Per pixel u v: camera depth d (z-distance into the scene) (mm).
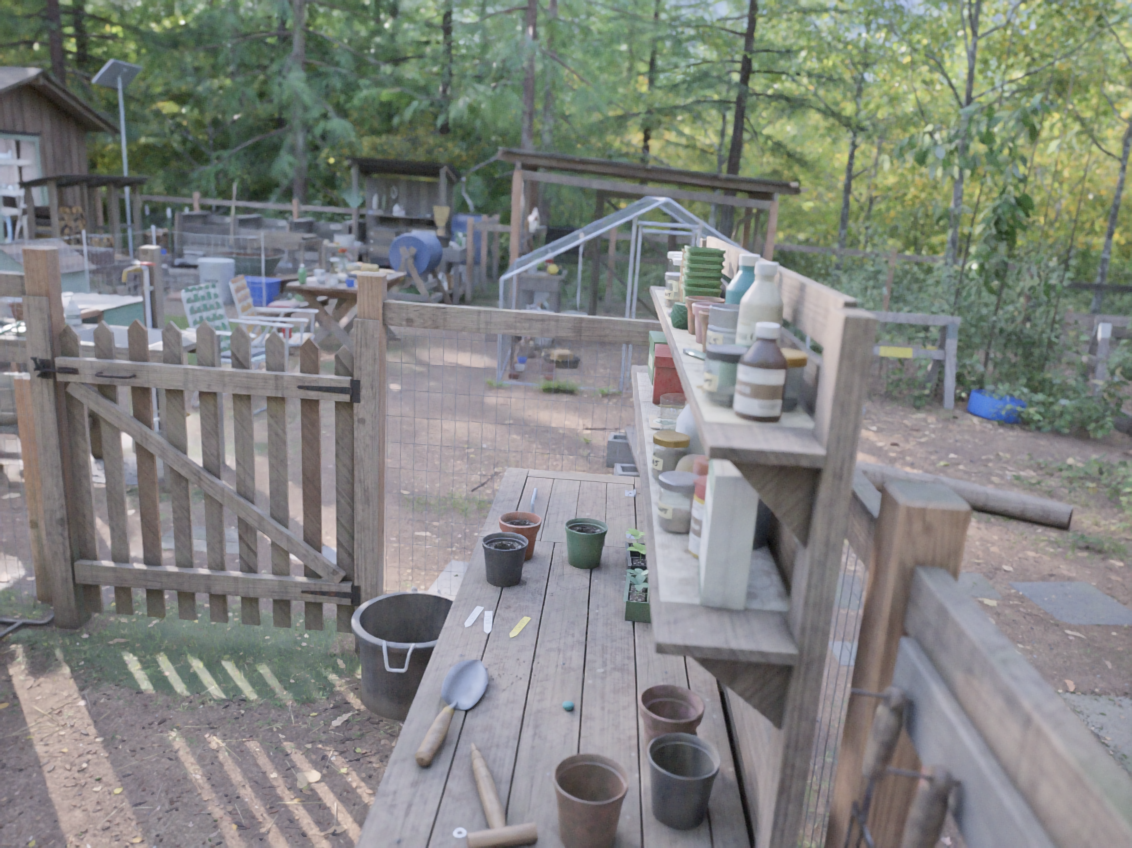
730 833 1305
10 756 2660
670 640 1090
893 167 22562
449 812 1312
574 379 8512
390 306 3057
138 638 3362
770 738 1211
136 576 3328
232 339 3109
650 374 2605
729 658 1088
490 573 2061
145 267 5151
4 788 2524
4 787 2528
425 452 5913
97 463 5269
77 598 3394
